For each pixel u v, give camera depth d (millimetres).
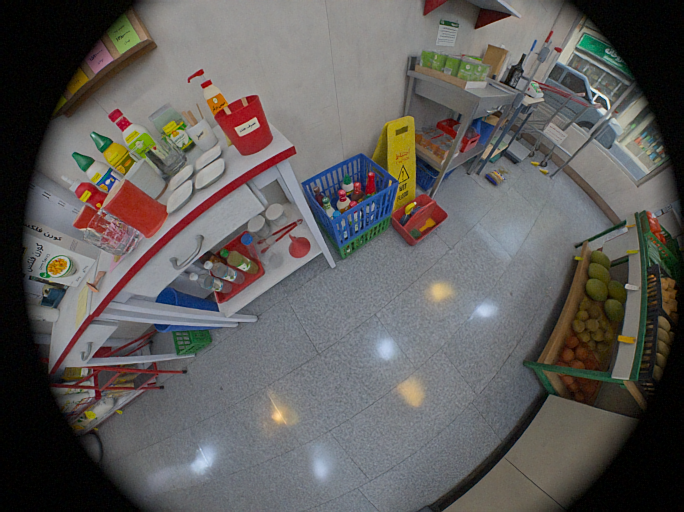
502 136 937
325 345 867
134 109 214
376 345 853
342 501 473
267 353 853
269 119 534
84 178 196
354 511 439
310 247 779
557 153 1388
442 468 523
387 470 553
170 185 275
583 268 779
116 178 243
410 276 998
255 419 688
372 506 451
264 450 607
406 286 975
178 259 297
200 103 339
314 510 441
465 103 564
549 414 439
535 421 472
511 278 934
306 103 565
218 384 765
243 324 925
